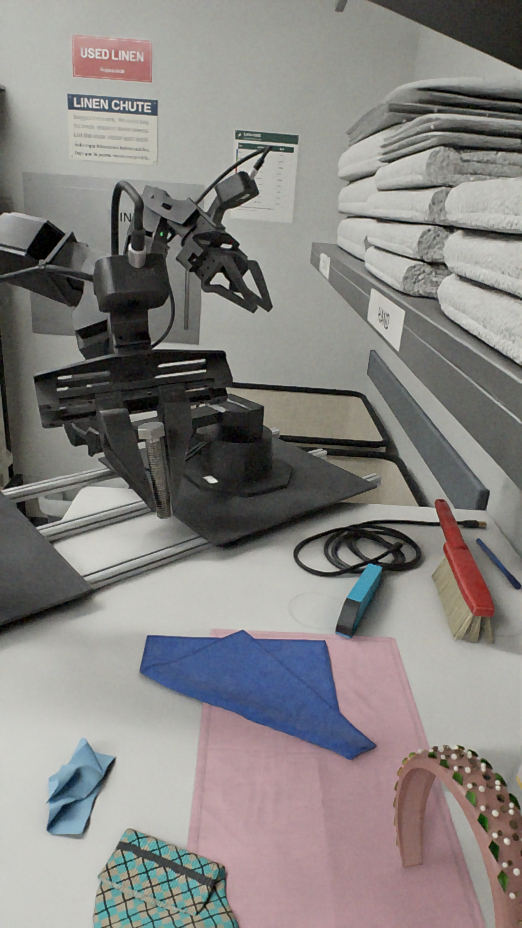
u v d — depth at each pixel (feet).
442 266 1.232
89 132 6.577
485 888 1.579
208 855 1.610
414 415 5.417
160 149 6.665
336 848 1.654
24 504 7.960
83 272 1.545
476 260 0.864
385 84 6.439
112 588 2.693
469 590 2.540
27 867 1.542
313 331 7.488
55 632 2.394
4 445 7.322
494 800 1.294
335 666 2.334
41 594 2.472
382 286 1.395
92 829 1.654
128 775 1.823
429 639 2.529
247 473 3.539
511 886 1.188
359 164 2.248
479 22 2.544
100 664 2.250
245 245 7.079
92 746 1.910
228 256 2.567
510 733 2.084
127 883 1.513
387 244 1.439
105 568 2.721
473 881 1.595
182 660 2.285
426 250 1.205
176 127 6.581
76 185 6.783
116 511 3.215
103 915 1.443
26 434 7.975
